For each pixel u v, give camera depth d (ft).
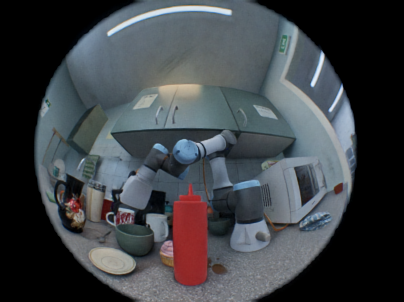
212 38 1.778
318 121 0.969
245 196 0.727
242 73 2.973
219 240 0.770
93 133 2.506
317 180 0.623
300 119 1.656
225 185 1.097
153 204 1.126
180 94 2.153
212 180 2.116
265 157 2.488
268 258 0.213
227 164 2.333
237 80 3.321
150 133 1.575
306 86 2.076
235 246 0.510
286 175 0.783
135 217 0.850
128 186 0.787
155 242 0.646
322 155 0.922
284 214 0.652
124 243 0.306
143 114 1.716
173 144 1.889
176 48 2.162
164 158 1.031
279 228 0.587
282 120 1.875
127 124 1.569
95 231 0.331
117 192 0.722
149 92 2.322
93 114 2.322
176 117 1.642
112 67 2.105
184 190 1.982
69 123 2.098
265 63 2.226
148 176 0.929
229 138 1.119
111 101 3.734
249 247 0.422
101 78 2.303
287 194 0.708
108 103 3.780
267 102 2.340
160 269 0.242
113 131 1.480
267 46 1.451
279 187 0.869
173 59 2.580
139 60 2.316
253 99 2.284
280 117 1.943
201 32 1.566
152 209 1.085
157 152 1.032
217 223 0.983
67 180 0.242
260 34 1.062
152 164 0.975
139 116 1.686
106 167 2.126
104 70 2.021
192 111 1.745
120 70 2.419
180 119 1.612
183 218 0.353
